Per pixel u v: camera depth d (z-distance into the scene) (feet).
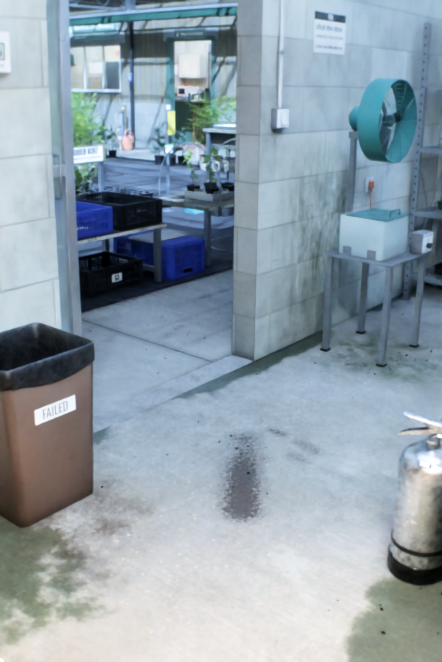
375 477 8.821
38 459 7.580
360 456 9.316
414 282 16.780
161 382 11.491
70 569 7.058
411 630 6.291
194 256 17.624
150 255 17.372
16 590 6.726
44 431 7.549
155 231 16.578
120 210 15.499
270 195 11.735
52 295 8.781
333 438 9.781
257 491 8.500
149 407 10.635
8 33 7.385
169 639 6.176
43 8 7.749
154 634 6.230
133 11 44.354
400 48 13.977
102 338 13.358
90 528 7.730
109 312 14.821
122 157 43.103
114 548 7.406
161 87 46.916
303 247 12.820
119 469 8.926
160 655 5.991
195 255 17.646
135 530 7.717
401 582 6.930
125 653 6.001
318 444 9.616
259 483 8.670
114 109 50.151
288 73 11.391
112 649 6.041
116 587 6.821
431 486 6.515
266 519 7.955
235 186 11.732
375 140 11.335
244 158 11.477
